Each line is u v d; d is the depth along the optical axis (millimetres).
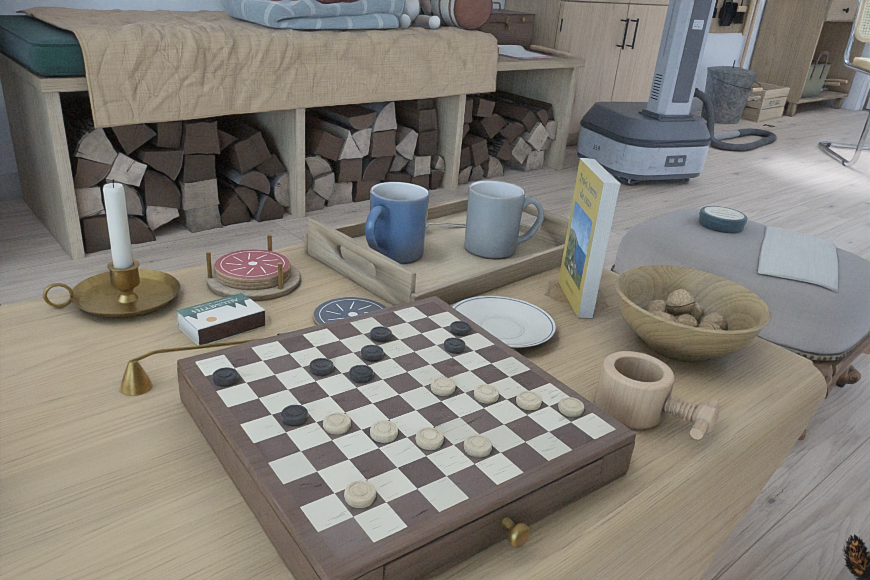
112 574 472
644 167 2657
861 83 4846
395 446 548
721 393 746
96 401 642
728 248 1327
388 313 748
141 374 656
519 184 2631
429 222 1122
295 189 2079
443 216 1154
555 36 2840
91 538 498
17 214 1968
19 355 699
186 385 622
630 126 2638
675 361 800
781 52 4423
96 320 773
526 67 2475
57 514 516
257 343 671
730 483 699
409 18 2149
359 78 2019
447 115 2420
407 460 534
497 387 636
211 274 870
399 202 916
